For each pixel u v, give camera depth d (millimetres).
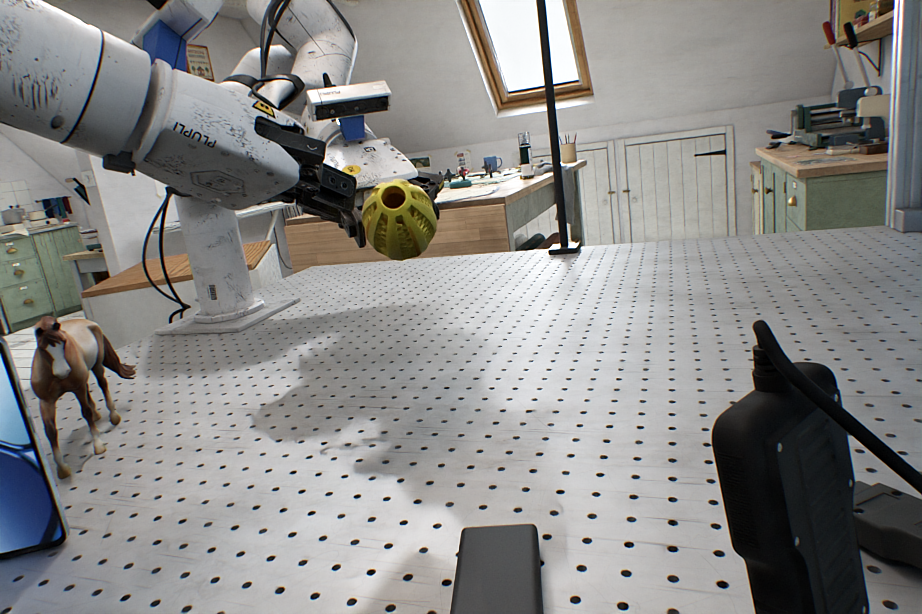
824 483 252
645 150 4567
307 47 871
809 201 2172
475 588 320
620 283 956
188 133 377
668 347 663
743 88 4139
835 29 2948
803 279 840
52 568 422
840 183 2122
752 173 4179
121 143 371
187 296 2233
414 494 450
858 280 801
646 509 393
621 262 1099
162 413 684
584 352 685
